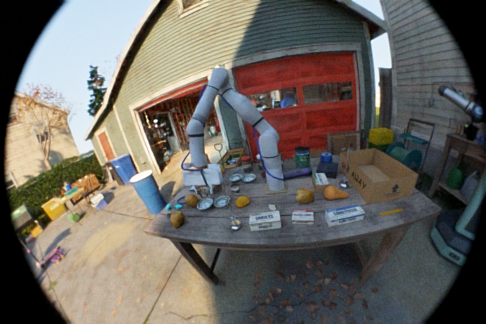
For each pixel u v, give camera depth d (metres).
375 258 0.547
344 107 2.376
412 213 0.340
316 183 0.646
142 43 2.280
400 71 1.429
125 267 1.069
